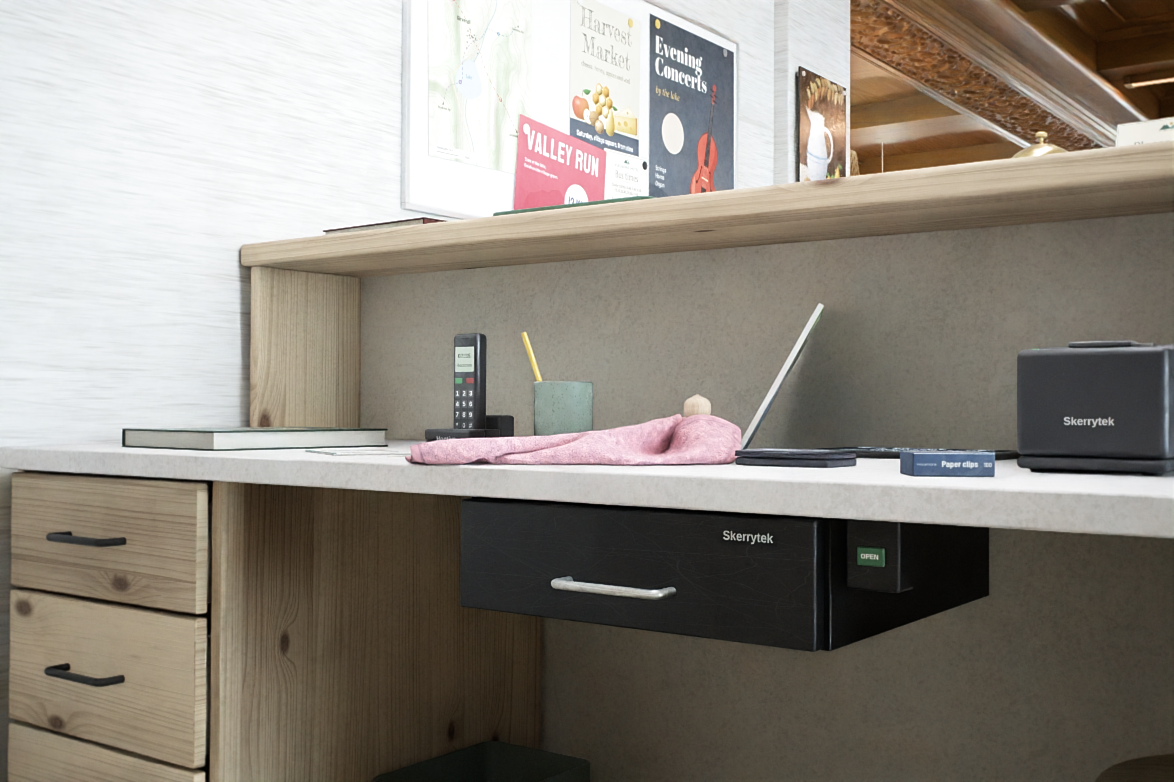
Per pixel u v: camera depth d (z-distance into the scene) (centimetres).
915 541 127.3
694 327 199.5
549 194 297.0
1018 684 168.8
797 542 110.9
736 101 369.7
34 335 195.0
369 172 252.5
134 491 168.4
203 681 161.3
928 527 130.2
